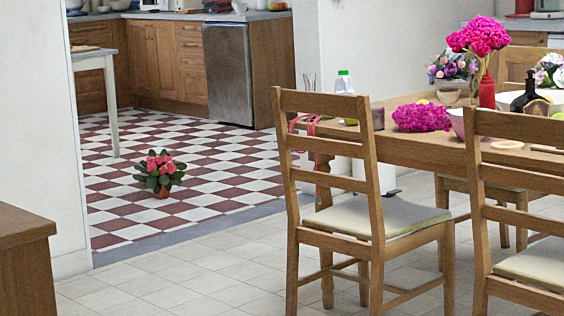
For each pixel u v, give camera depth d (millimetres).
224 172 5890
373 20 5220
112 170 6127
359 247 2992
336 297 3675
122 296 3820
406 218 3128
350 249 3023
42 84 3886
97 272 4132
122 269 4153
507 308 3469
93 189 5645
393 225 3058
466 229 4446
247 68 7096
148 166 5245
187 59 7746
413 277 3847
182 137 7111
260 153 6388
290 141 3094
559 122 2290
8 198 3848
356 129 3182
